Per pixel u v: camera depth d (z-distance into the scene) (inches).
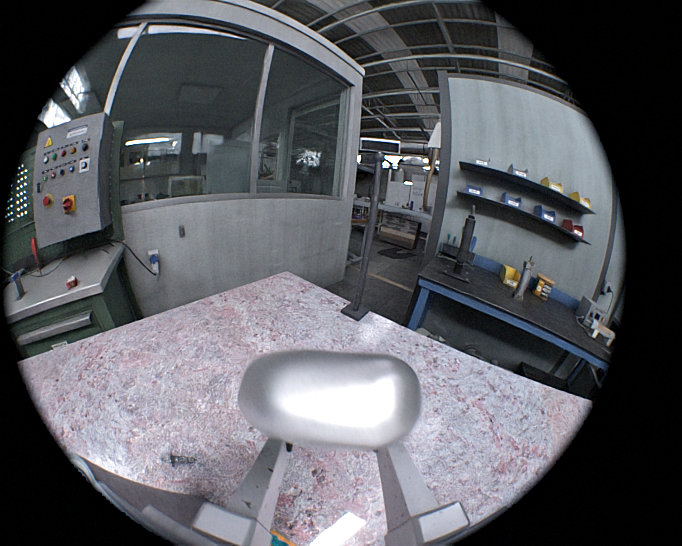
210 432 6.84
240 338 14.89
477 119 25.55
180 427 6.41
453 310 43.46
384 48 113.76
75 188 10.79
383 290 88.38
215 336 14.54
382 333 16.94
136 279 31.29
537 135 14.34
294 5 51.34
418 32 65.55
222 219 44.18
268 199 52.03
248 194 49.14
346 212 80.90
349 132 67.14
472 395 8.92
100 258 16.99
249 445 6.73
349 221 84.71
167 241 35.30
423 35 68.03
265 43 28.93
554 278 19.64
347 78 52.57
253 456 6.13
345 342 15.70
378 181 14.62
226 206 43.75
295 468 5.80
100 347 8.58
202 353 12.45
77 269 12.50
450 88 26.37
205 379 10.32
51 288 6.90
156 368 9.68
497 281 27.49
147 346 11.22
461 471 3.76
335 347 15.08
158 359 10.50
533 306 17.57
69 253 16.16
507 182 25.99
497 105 19.34
